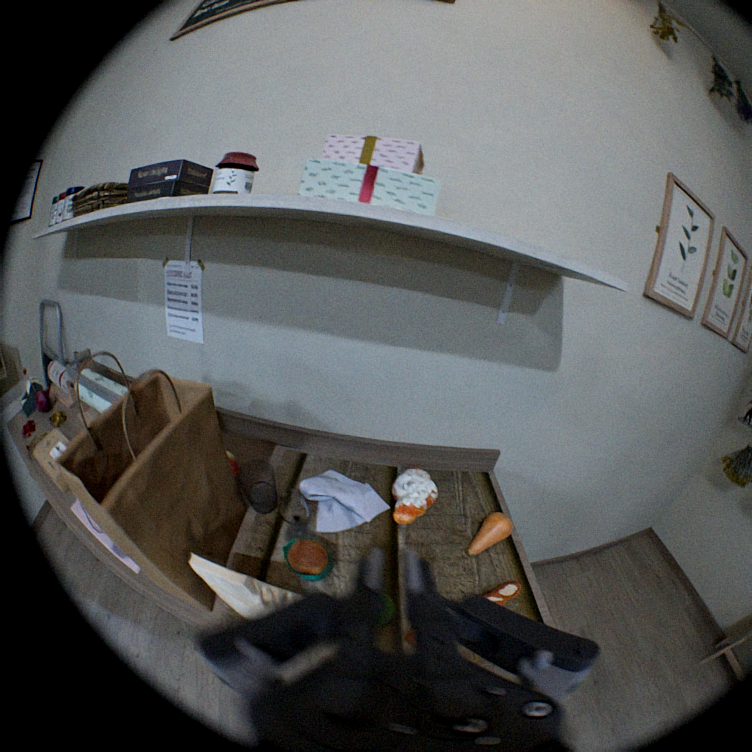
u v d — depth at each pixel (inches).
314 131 15.50
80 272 12.11
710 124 16.55
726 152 18.26
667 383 30.61
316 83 13.55
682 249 23.04
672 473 42.35
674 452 38.72
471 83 15.42
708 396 34.76
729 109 14.58
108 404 11.90
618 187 20.15
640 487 40.66
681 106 15.88
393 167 12.13
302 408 24.17
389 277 21.01
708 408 36.28
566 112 16.96
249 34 8.42
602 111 16.89
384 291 21.37
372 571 3.66
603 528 44.77
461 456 27.90
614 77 15.01
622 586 38.36
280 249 18.74
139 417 9.02
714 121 16.21
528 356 25.38
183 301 18.26
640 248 22.76
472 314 23.10
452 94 15.76
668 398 31.89
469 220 20.16
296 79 12.92
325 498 19.31
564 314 24.29
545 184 19.61
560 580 42.22
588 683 16.04
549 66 14.77
